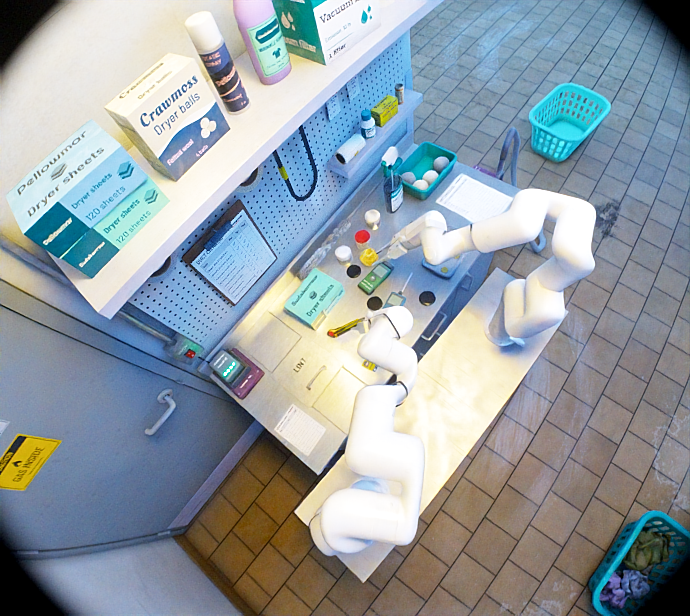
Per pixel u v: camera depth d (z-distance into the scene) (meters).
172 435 1.397
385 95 1.303
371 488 0.904
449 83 3.125
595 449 1.810
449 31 3.475
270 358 1.343
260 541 1.884
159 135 0.575
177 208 0.621
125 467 1.252
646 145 2.548
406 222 1.496
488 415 1.207
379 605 1.677
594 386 1.940
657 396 1.855
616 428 1.832
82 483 1.103
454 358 1.303
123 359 0.995
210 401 1.495
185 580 1.609
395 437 0.650
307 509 1.173
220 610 1.578
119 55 0.604
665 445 1.747
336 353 1.311
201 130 0.636
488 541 1.724
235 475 2.049
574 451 1.826
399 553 1.766
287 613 1.716
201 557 1.865
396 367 0.839
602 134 2.648
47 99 0.547
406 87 1.416
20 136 0.542
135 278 0.585
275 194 1.128
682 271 2.112
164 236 0.599
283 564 1.820
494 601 1.605
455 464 1.162
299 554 1.831
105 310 0.567
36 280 0.697
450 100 3.029
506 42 3.280
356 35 0.730
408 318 0.852
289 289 1.451
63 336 0.813
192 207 0.616
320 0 0.617
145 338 1.035
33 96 0.525
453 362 1.298
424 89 3.136
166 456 1.437
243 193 1.021
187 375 1.272
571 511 1.712
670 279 2.106
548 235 2.364
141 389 1.127
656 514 1.431
